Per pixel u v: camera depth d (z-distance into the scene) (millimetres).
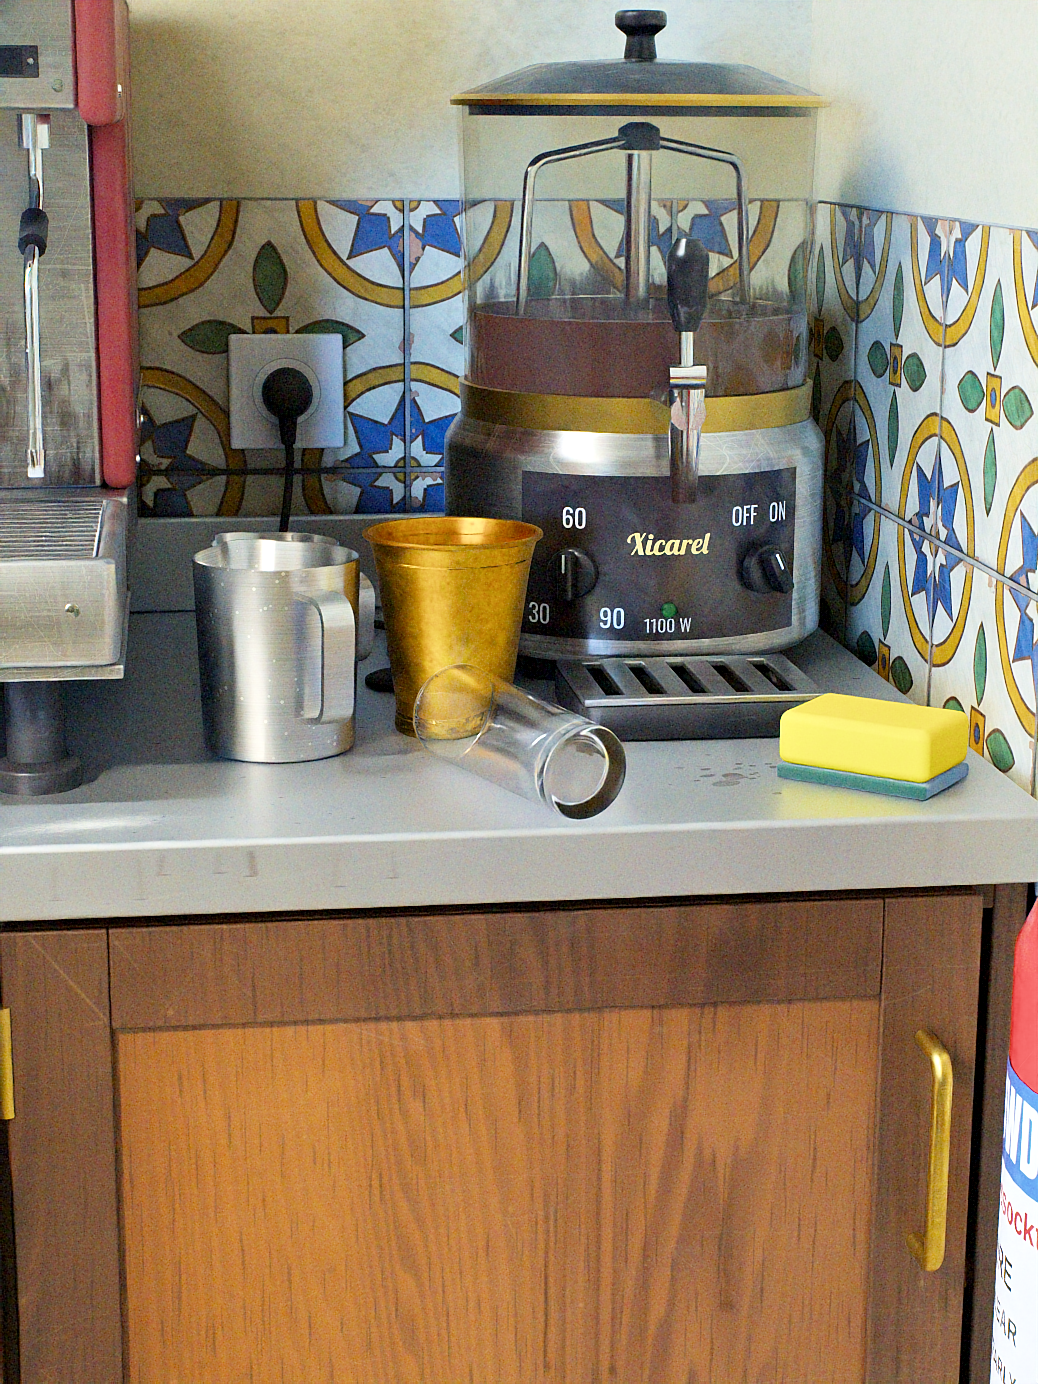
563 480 1541
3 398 1482
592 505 1539
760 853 1286
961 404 1482
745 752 1422
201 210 1775
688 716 1442
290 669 1376
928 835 1296
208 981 1269
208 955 1266
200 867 1245
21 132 1326
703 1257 1351
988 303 1427
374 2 1759
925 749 1317
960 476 1487
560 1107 1319
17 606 1262
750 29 1800
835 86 1745
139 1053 1279
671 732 1443
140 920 1269
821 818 1289
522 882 1271
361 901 1261
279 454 1823
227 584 1368
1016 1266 902
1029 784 1379
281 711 1381
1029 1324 895
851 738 1337
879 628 1670
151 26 1741
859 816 1293
